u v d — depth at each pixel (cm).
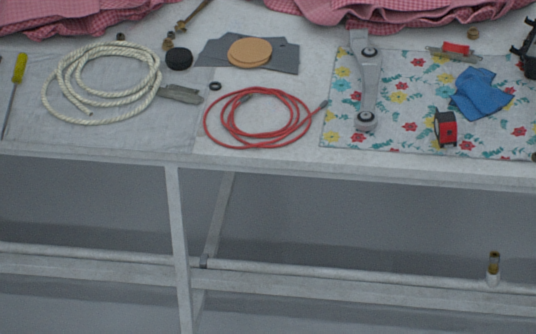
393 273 406.1
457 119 360.5
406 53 379.7
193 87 372.3
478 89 364.0
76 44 386.6
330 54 380.6
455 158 350.5
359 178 354.2
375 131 358.2
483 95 362.8
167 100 368.9
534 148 351.7
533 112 361.4
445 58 377.7
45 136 360.3
